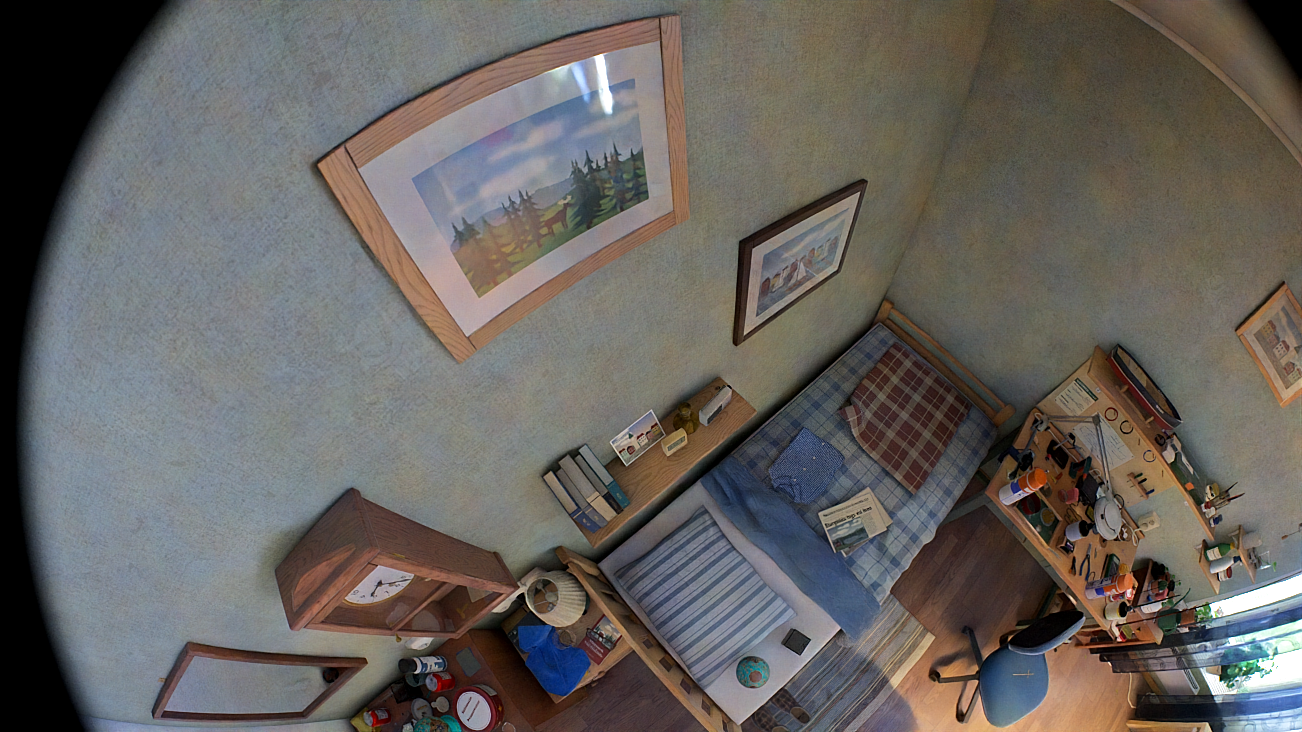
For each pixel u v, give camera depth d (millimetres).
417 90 249
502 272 489
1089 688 1554
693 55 423
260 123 144
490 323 530
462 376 577
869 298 1874
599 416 959
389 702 1002
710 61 447
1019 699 1288
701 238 756
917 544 1587
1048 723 1511
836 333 1881
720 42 426
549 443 884
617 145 462
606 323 748
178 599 250
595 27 315
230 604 365
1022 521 1404
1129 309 962
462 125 305
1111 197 794
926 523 1623
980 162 1151
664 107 457
